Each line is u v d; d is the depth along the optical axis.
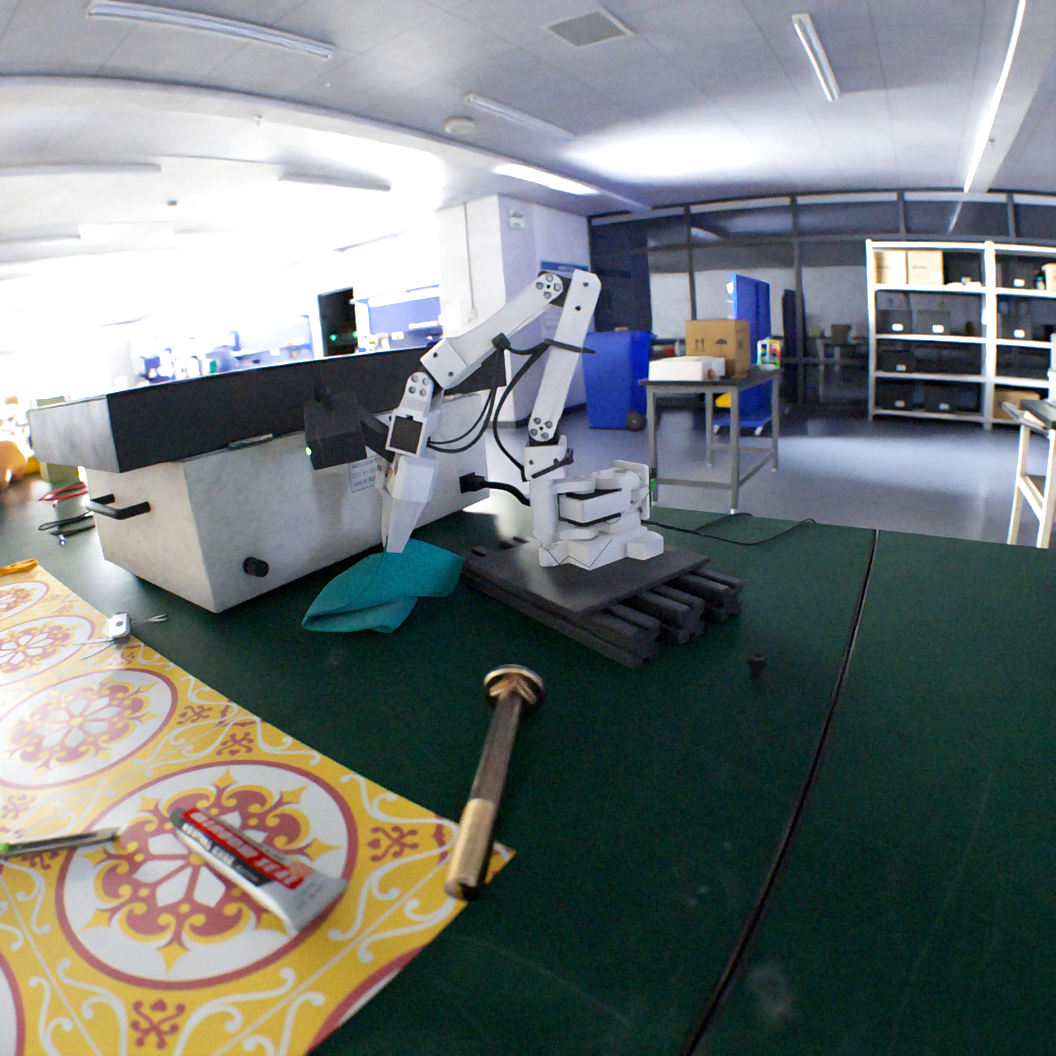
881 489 3.651
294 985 0.202
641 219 8.351
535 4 2.317
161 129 3.042
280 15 2.098
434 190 5.911
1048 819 0.229
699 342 3.682
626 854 0.273
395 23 2.378
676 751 0.347
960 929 0.189
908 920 0.203
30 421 0.643
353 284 8.901
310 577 0.673
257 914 0.239
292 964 0.213
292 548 0.631
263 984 0.201
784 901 0.231
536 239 7.050
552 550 0.553
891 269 5.677
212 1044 0.168
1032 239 4.982
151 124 2.922
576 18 2.482
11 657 0.489
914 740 0.319
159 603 0.620
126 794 0.316
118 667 0.476
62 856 0.257
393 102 3.414
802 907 0.225
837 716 0.356
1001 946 0.173
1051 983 0.144
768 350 4.009
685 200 7.048
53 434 0.580
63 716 0.396
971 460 4.248
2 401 9.883
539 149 4.771
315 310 9.523
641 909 0.240
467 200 6.530
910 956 0.185
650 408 3.538
